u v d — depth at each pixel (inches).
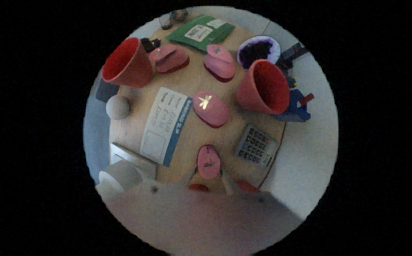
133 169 6.06
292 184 6.28
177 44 6.00
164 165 7.64
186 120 7.49
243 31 6.65
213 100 5.50
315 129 5.38
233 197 2.35
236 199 2.22
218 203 2.01
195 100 5.30
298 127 7.90
